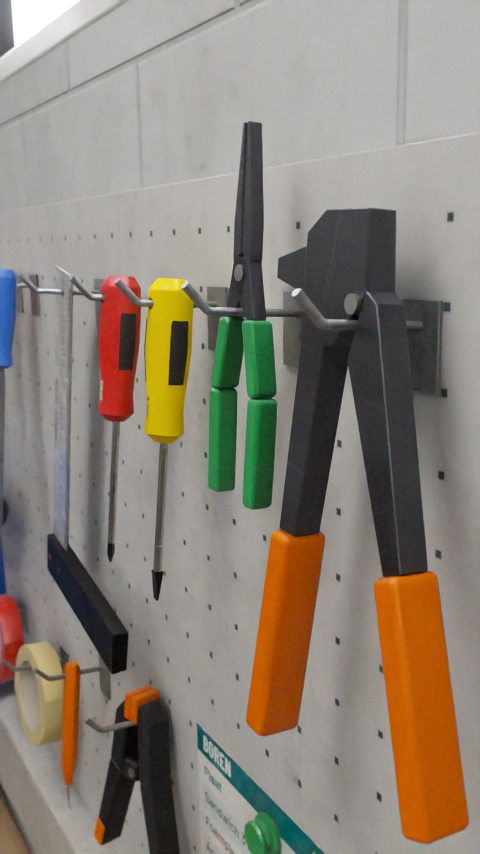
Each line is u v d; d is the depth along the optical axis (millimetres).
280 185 459
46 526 943
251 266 428
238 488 543
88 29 720
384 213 345
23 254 889
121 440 711
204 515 591
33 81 861
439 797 329
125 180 692
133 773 689
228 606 576
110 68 690
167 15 594
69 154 797
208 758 636
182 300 505
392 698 335
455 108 373
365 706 451
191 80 576
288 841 543
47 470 912
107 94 702
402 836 436
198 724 644
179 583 643
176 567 645
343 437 437
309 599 420
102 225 688
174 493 631
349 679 461
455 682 386
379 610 340
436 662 337
